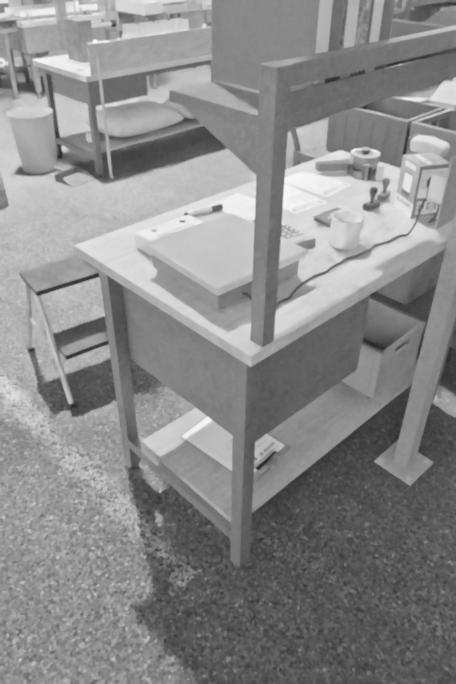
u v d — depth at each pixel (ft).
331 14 3.679
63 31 20.785
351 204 6.461
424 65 4.451
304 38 3.612
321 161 7.144
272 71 3.242
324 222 6.011
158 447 6.766
